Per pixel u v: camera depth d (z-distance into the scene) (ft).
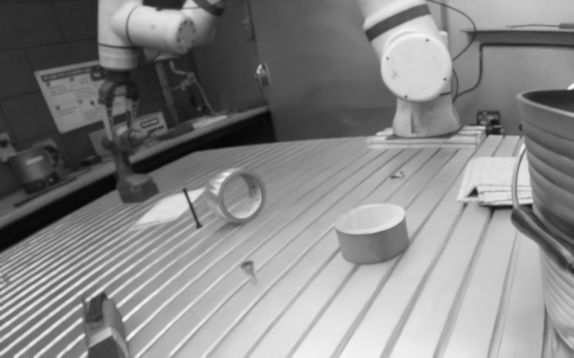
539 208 0.991
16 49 2.852
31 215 2.678
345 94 5.866
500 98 5.819
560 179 0.799
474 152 3.132
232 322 1.297
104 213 2.540
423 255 1.675
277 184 2.648
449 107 3.180
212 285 1.517
